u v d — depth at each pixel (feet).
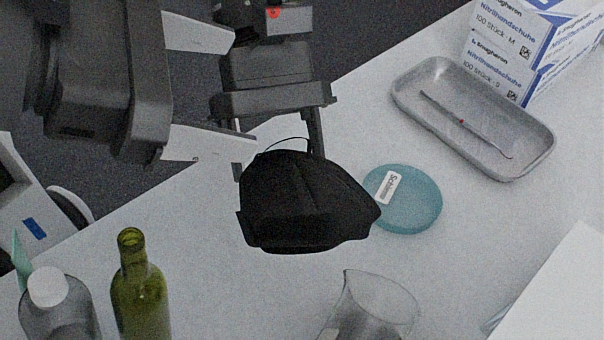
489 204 2.671
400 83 3.029
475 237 2.555
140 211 2.450
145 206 2.467
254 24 1.853
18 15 1.122
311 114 2.104
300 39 7.635
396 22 8.062
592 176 2.841
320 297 2.307
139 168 6.145
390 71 3.130
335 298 2.311
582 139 2.984
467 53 3.091
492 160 2.827
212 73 7.092
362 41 7.746
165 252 2.350
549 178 2.804
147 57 1.275
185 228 2.425
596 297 1.225
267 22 1.742
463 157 2.823
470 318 2.323
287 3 1.825
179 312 2.207
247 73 1.994
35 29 1.172
